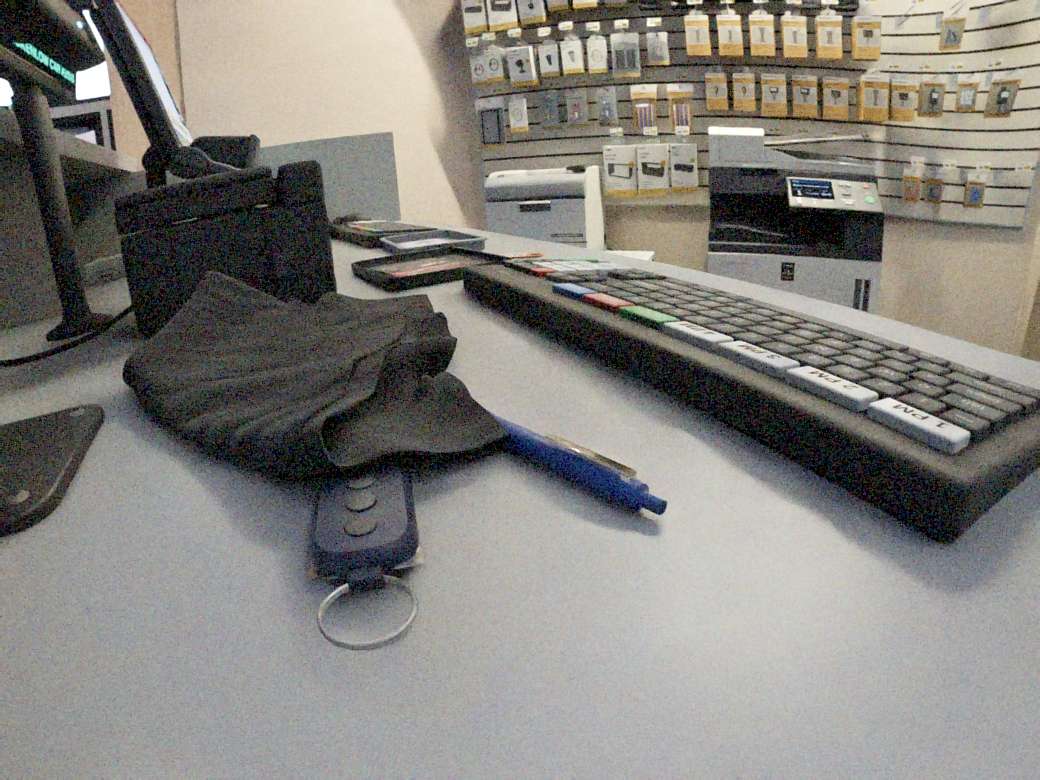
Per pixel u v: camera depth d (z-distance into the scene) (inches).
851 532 5.96
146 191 16.17
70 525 6.97
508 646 5.02
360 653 4.98
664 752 3.73
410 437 8.63
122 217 16.00
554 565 6.12
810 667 4.26
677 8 76.10
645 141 90.18
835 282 65.38
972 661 3.88
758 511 6.66
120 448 9.54
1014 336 77.15
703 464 7.88
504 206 86.43
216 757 3.71
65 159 27.43
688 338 10.36
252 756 3.76
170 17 71.85
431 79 94.57
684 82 84.51
